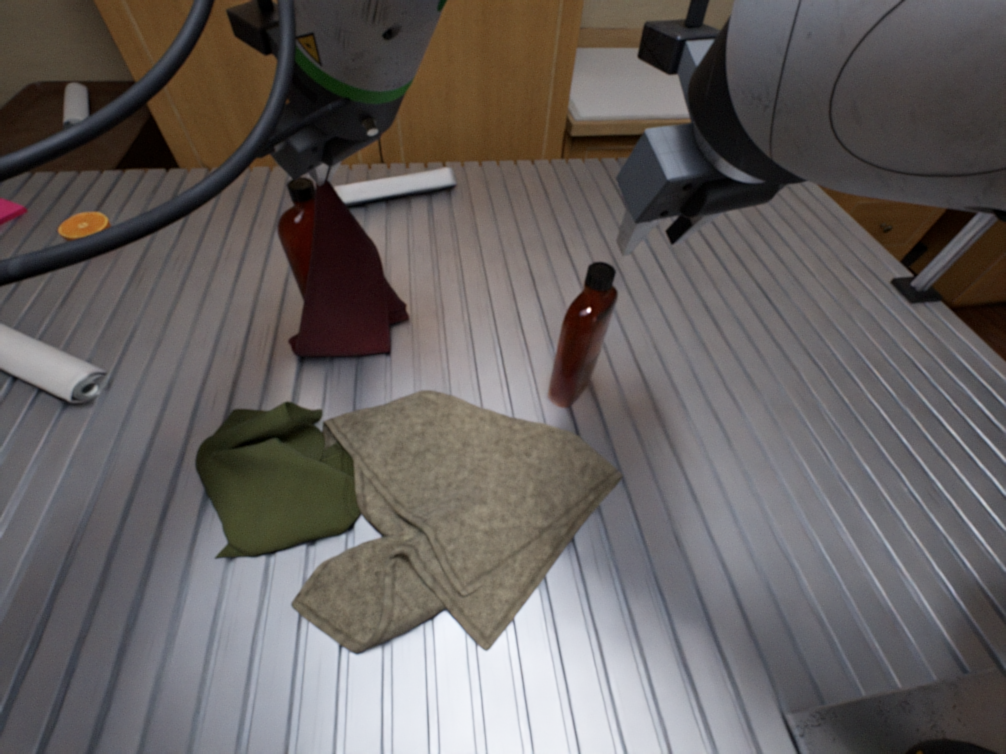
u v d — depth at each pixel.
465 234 0.887
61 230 0.778
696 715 0.445
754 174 0.265
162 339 0.698
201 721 0.421
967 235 0.753
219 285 0.761
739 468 0.605
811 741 0.418
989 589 0.524
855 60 0.094
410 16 0.297
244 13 0.401
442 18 0.917
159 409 0.609
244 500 0.528
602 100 1.208
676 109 1.198
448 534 0.490
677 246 0.902
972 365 0.744
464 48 0.963
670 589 0.505
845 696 0.452
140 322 0.714
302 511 0.520
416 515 0.512
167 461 0.564
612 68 1.358
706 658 0.465
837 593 0.512
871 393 0.696
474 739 0.415
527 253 0.861
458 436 0.588
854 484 0.598
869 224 1.542
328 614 0.466
